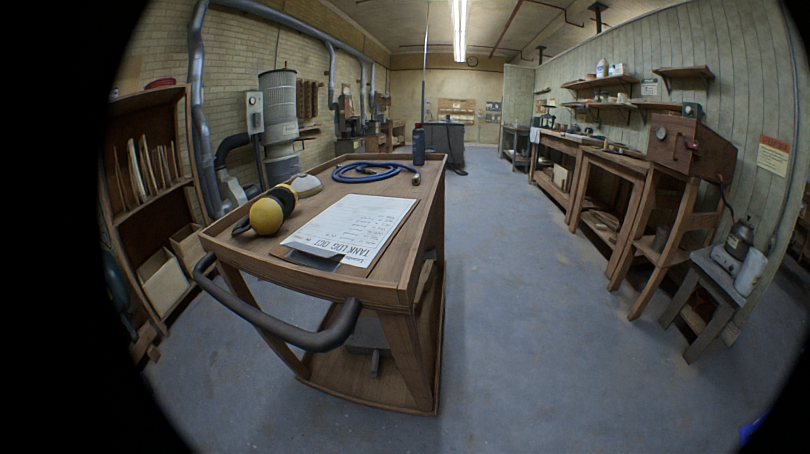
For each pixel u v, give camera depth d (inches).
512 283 51.60
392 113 259.82
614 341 31.40
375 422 18.15
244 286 12.03
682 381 15.54
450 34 178.21
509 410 22.07
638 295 42.32
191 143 21.63
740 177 21.45
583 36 136.85
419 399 15.69
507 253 64.12
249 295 12.45
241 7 26.27
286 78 56.96
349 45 120.96
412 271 10.11
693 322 22.77
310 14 75.17
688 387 13.42
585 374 26.13
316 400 18.16
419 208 19.60
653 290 31.81
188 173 27.63
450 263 58.63
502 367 30.02
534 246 67.90
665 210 52.19
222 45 28.63
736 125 20.77
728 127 23.83
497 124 269.39
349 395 17.98
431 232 61.89
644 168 37.86
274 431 8.86
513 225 81.41
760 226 14.04
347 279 8.71
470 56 236.92
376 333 29.21
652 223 58.38
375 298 8.95
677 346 23.74
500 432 18.50
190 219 28.31
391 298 8.93
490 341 35.55
